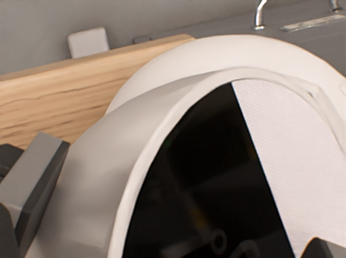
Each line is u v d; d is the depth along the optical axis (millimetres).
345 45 596
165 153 118
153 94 138
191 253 120
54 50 986
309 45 633
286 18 857
